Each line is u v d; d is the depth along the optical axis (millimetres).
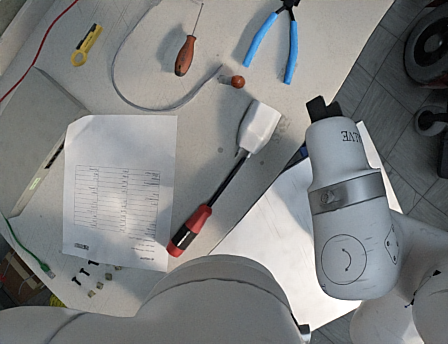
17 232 583
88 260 531
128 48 519
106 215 522
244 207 453
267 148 445
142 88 509
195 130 480
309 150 221
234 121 462
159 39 502
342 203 183
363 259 161
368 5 384
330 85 413
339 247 179
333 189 193
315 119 228
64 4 565
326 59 414
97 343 64
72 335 67
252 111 426
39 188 567
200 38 481
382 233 161
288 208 530
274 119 415
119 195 515
